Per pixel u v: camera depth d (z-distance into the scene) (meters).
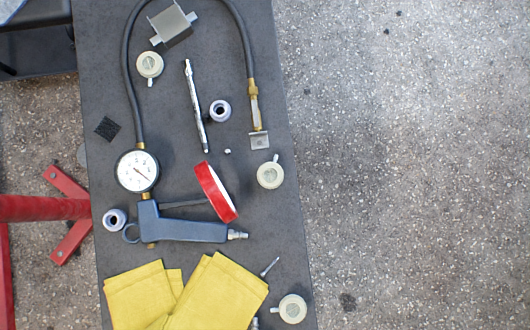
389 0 1.563
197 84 0.748
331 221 1.495
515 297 1.463
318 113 1.530
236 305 0.707
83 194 1.487
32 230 1.509
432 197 1.497
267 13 0.757
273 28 0.755
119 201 0.732
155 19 0.729
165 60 0.753
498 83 1.530
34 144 1.537
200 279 0.710
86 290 1.488
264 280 0.716
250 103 0.729
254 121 0.715
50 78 1.557
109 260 0.723
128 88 0.736
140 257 0.723
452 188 1.499
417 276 1.474
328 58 1.548
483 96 1.526
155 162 0.686
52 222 1.510
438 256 1.479
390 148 1.515
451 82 1.533
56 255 1.470
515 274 1.469
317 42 1.554
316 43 1.553
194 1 0.761
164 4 0.762
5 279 0.917
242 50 0.752
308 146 1.520
